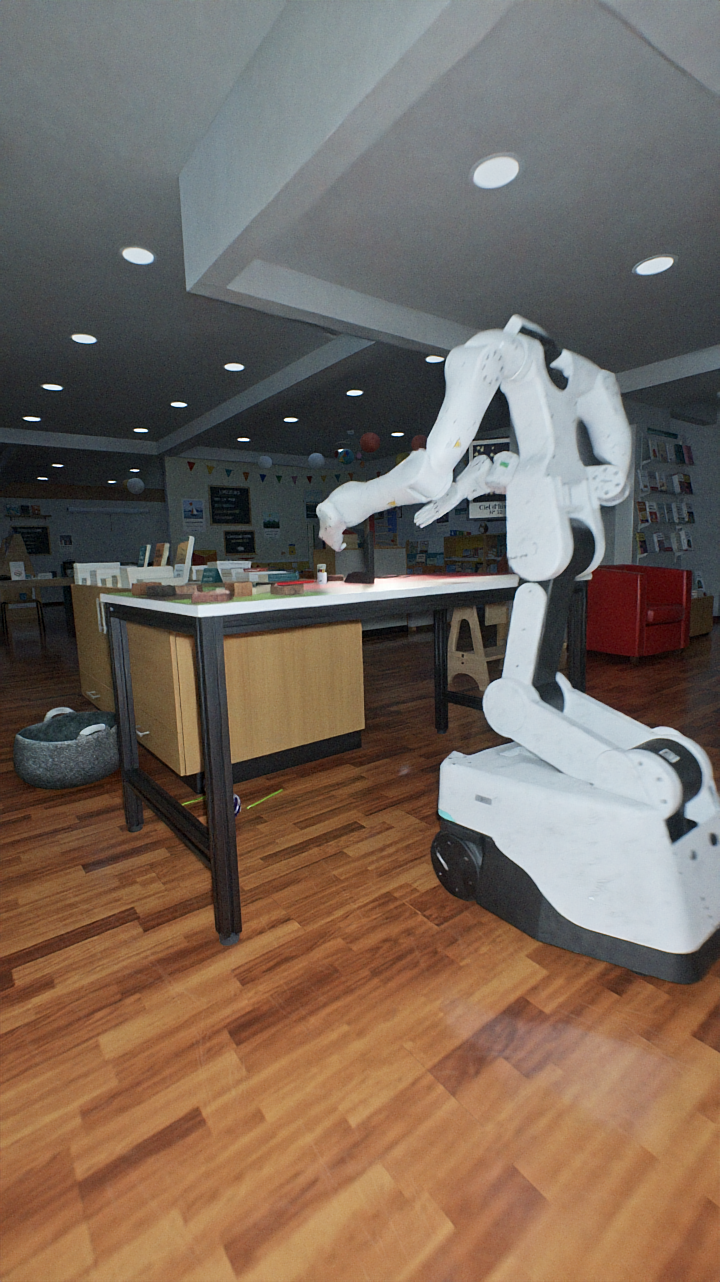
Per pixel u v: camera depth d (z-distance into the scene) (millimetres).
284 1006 1144
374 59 1654
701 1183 802
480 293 3420
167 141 2596
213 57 2171
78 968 1271
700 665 4251
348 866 1653
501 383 1370
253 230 2379
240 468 10022
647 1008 1109
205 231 2652
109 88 2297
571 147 2203
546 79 1881
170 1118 921
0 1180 837
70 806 2129
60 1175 841
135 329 4667
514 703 1439
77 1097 963
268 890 1547
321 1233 758
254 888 1558
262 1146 873
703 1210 769
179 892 1551
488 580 1849
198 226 2706
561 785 1267
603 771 1235
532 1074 978
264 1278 712
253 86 2188
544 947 1289
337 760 2518
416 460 1256
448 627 6912
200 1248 746
